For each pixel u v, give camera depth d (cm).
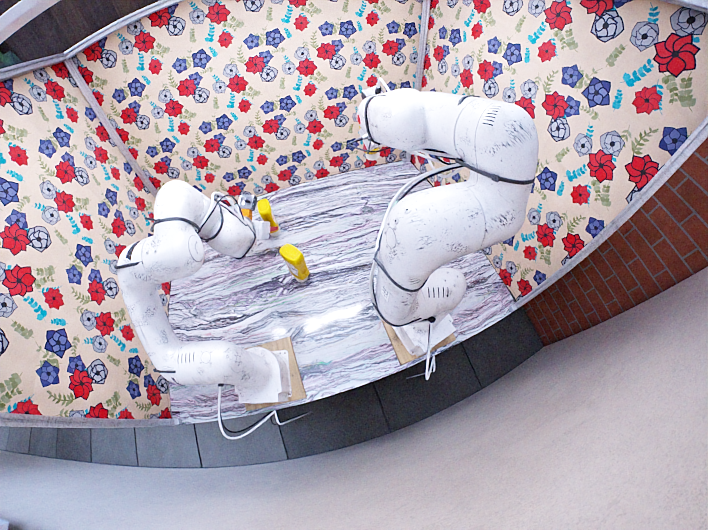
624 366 31.5
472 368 118.8
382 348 58.7
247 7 37.1
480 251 75.1
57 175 25.9
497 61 39.5
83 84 28.4
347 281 70.4
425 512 25.8
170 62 39.9
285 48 51.0
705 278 24.1
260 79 56.6
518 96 39.8
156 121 51.1
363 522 27.7
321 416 106.8
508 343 123.7
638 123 17.6
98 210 39.8
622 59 15.2
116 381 32.7
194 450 88.5
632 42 12.4
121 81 35.7
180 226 27.3
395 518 26.7
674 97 10.8
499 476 27.3
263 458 91.2
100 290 36.9
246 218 56.4
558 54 25.3
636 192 22.2
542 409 44.0
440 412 103.2
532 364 96.9
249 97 60.0
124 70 34.0
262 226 59.9
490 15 33.1
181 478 62.6
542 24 24.2
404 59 64.2
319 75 62.3
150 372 45.3
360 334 61.1
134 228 55.5
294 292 68.7
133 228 54.9
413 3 46.8
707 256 26.0
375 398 112.2
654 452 9.3
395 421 104.2
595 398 30.4
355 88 70.0
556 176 39.0
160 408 42.6
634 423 15.8
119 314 41.1
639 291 54.2
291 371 54.3
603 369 38.7
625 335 44.3
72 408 19.0
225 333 61.0
